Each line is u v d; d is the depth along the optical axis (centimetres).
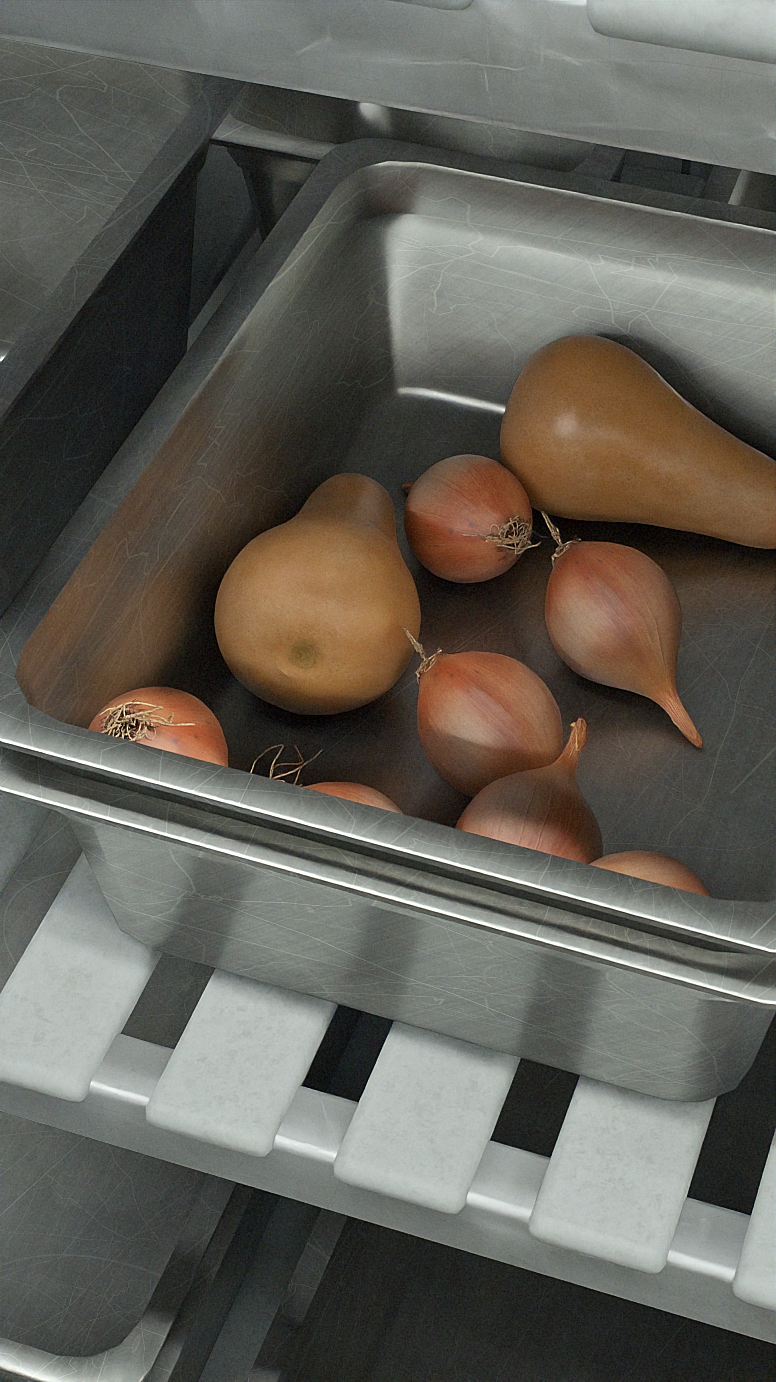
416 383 91.7
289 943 71.8
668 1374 103.9
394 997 72.2
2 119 90.7
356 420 90.0
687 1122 71.3
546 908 64.5
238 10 43.6
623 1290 70.5
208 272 102.4
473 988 69.9
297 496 85.8
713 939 61.1
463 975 69.5
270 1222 114.8
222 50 44.3
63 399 80.5
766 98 41.1
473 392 91.2
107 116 89.1
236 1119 71.7
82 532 72.3
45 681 70.8
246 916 71.4
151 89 87.8
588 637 78.3
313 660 76.6
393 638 76.8
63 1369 90.1
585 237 85.8
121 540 73.8
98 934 76.8
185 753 69.6
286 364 83.2
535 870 62.6
